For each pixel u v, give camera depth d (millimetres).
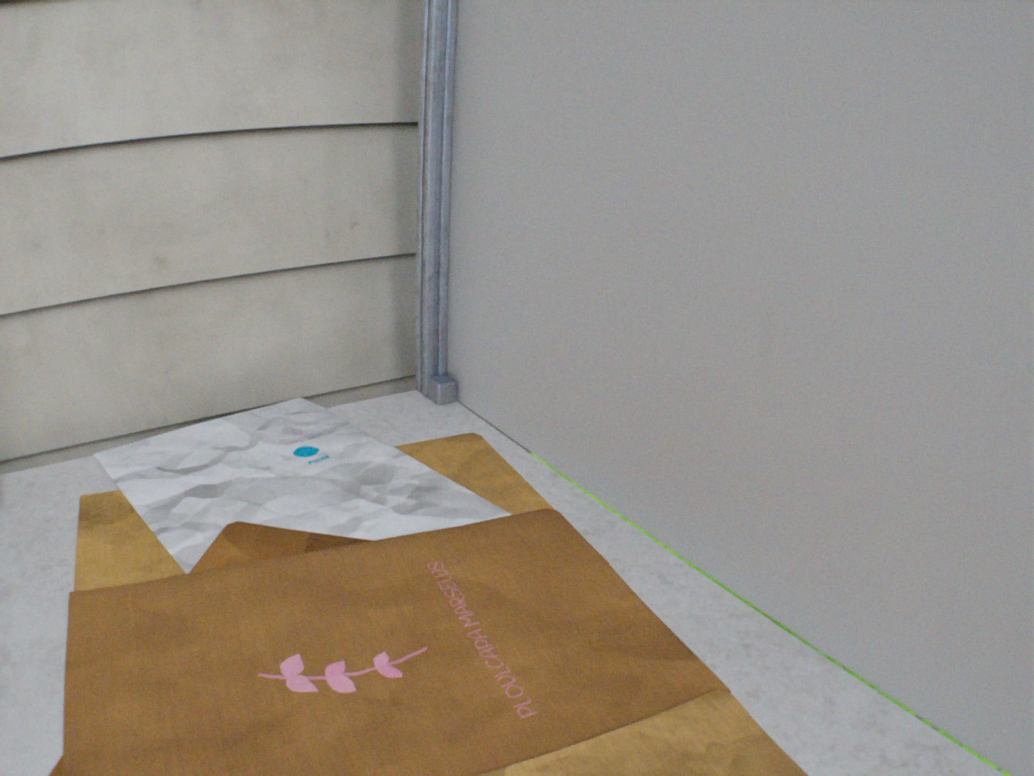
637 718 308
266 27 515
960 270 262
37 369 494
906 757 279
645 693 323
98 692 287
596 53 411
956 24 237
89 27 436
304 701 304
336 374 650
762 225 341
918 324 282
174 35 475
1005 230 242
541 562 413
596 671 337
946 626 287
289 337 615
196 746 271
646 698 320
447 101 546
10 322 473
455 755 284
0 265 451
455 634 355
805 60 300
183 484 466
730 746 292
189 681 305
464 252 574
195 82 496
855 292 306
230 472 486
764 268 345
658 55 372
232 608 355
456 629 358
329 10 539
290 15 522
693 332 392
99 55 447
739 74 332
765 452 364
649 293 415
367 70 573
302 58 539
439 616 365
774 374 352
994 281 250
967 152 248
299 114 551
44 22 414
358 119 581
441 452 535
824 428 332
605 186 428
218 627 341
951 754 277
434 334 616
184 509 439
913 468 294
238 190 548
